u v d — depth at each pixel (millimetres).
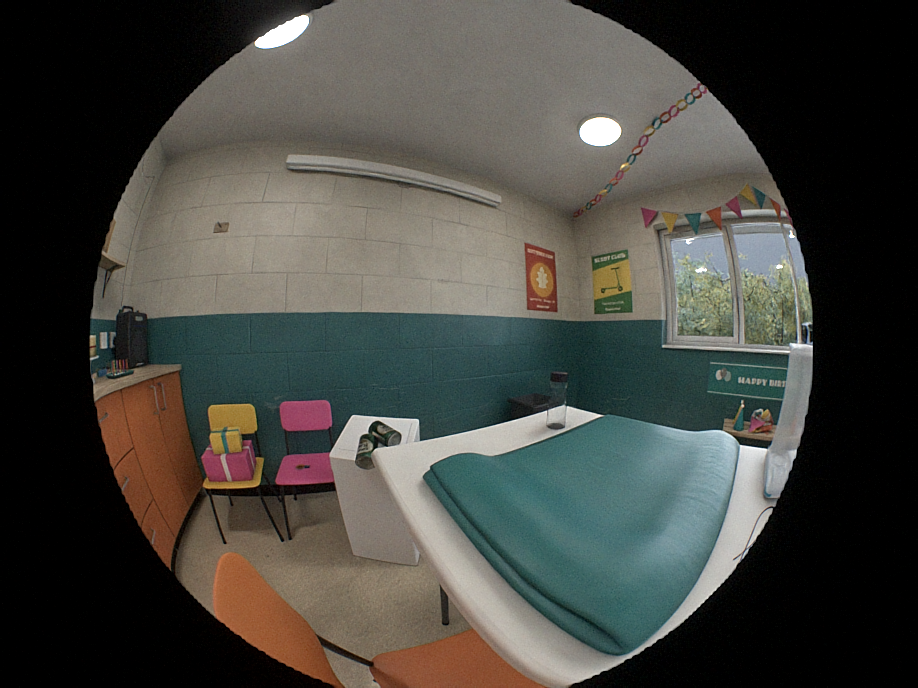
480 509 280
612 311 2062
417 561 829
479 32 473
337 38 405
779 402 597
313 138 1126
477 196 1703
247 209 1022
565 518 240
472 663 174
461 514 300
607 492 305
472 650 209
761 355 815
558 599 130
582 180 1655
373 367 1458
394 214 1470
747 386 922
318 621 414
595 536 198
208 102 365
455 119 1127
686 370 1431
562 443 502
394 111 1027
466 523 282
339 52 507
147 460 402
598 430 546
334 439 1347
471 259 1757
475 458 405
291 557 713
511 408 1885
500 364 1914
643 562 127
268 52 288
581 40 384
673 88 390
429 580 731
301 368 1254
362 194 1359
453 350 1713
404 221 1505
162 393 659
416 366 1589
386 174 1370
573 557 172
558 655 75
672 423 1508
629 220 1781
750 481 168
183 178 709
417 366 1593
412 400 1583
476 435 628
